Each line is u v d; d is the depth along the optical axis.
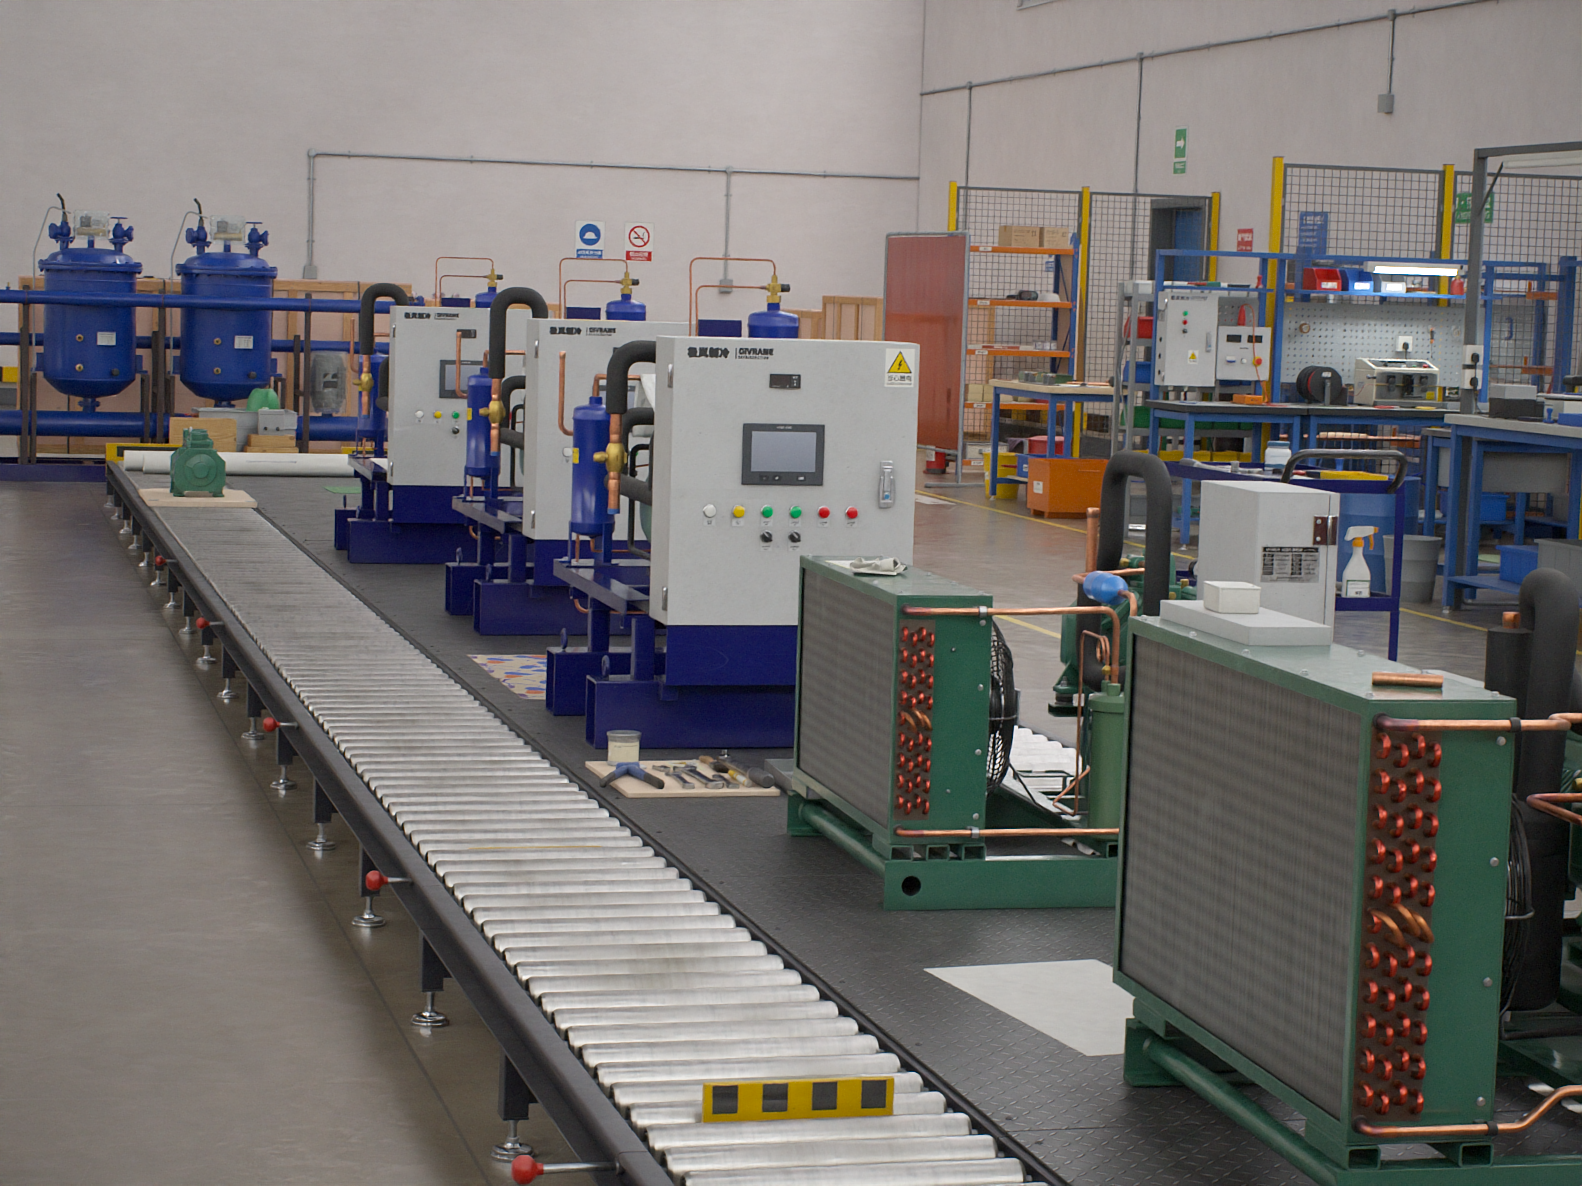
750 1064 4.559
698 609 7.455
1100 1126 4.269
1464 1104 3.791
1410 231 21.218
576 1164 4.229
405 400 11.966
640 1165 4.035
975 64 30.290
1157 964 4.431
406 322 11.936
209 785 8.452
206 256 20.149
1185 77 25.115
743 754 7.523
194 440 14.813
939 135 31.385
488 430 10.738
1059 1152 4.133
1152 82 25.807
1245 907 4.103
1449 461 14.932
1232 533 5.897
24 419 19.805
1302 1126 4.302
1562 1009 4.616
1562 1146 4.243
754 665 7.508
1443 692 3.792
